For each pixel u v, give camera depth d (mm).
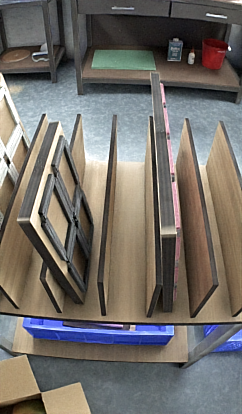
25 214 346
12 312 538
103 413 918
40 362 1032
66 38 2518
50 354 909
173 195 390
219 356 1055
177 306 556
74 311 546
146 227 643
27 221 340
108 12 1725
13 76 2458
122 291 575
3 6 1826
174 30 2394
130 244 645
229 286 569
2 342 835
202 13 1692
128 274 599
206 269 456
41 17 2351
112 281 589
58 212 442
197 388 977
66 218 477
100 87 2309
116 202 720
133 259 622
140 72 2163
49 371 1012
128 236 658
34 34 2479
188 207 616
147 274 561
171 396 960
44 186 390
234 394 952
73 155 612
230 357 1050
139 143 1857
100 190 744
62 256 431
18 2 1807
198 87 2130
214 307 554
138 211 704
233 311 533
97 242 647
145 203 705
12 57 2360
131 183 761
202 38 2432
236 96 2181
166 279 426
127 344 921
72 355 911
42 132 663
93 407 931
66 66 2566
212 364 1035
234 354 1057
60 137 457
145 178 740
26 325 820
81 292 539
